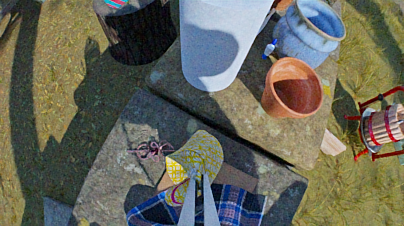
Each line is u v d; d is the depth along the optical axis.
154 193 0.312
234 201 0.310
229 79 0.358
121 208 0.295
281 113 0.329
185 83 0.386
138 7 0.760
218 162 0.223
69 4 1.249
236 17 0.182
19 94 0.930
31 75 0.995
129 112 0.352
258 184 0.347
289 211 0.337
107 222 0.280
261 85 0.410
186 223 0.113
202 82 0.351
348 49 1.413
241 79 0.407
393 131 0.796
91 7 1.258
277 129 0.386
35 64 1.023
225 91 0.393
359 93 1.346
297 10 0.289
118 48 1.016
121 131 0.339
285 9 0.509
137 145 0.337
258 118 0.386
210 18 0.187
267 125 0.385
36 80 0.994
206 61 0.277
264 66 0.426
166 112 0.363
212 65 0.285
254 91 0.403
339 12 0.580
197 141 0.220
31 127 0.894
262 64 0.427
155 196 0.308
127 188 0.310
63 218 0.722
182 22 0.230
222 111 0.380
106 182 0.305
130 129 0.343
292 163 0.396
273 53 0.435
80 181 0.881
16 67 0.971
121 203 0.299
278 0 0.450
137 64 1.144
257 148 0.428
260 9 0.179
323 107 0.421
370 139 1.015
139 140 0.340
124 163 0.323
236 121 0.378
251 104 0.393
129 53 1.055
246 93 0.399
